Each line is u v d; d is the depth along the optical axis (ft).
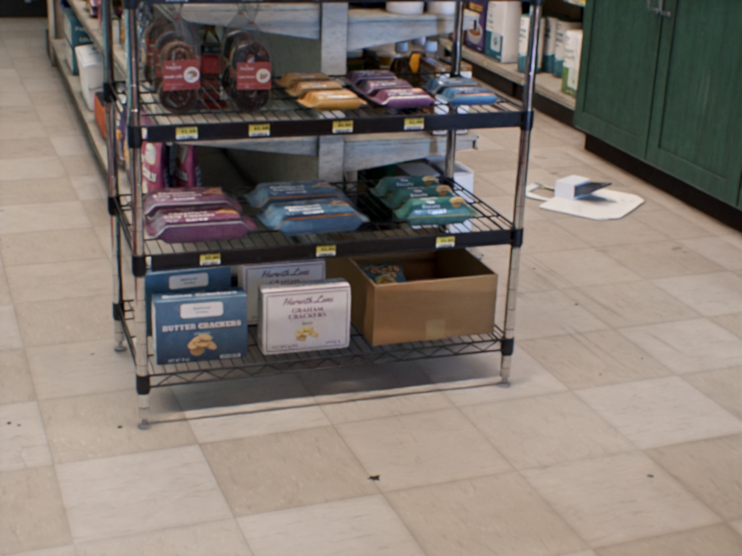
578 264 12.178
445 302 9.098
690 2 13.582
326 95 8.289
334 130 8.193
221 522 7.443
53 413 8.717
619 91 15.241
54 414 8.703
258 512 7.567
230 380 9.345
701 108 13.544
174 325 8.484
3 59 21.248
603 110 15.669
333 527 7.438
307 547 7.220
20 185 14.050
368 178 11.618
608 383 9.549
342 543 7.275
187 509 7.569
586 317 10.843
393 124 8.321
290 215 8.493
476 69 21.044
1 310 10.489
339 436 8.553
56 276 11.315
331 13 9.608
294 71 10.669
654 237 13.097
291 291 8.681
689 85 13.735
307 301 8.745
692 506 7.827
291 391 9.204
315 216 8.538
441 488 7.928
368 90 8.720
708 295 11.484
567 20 18.586
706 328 10.703
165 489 7.785
